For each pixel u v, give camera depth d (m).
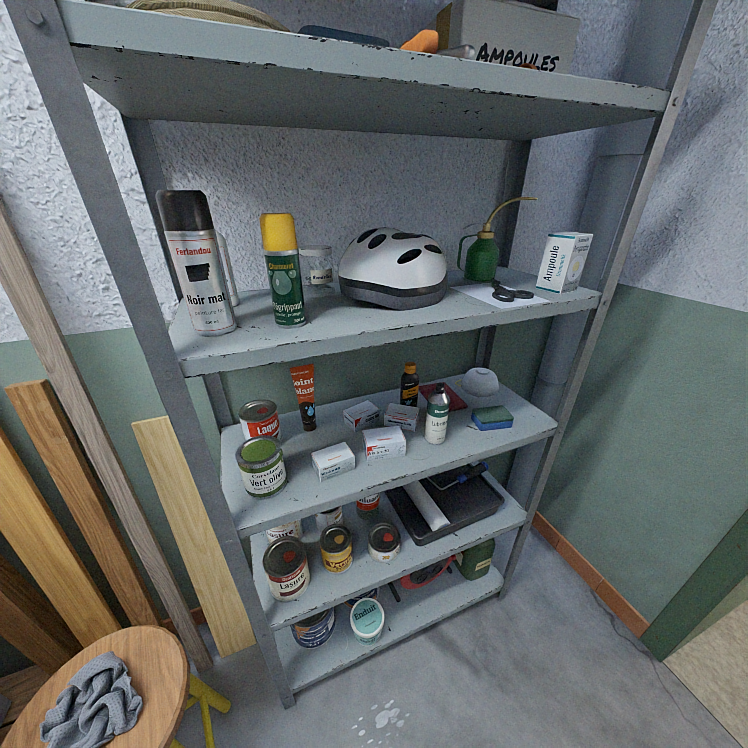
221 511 0.578
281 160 0.685
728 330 0.819
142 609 0.951
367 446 0.749
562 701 1.052
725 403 0.852
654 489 1.056
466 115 0.557
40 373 0.698
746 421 0.821
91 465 0.828
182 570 1.103
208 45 0.317
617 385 1.103
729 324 0.816
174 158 0.621
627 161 0.861
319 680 1.043
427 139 0.772
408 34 0.668
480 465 1.150
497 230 0.936
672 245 0.892
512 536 1.557
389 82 0.388
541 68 0.623
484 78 0.422
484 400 0.997
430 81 0.401
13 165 0.549
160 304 0.722
